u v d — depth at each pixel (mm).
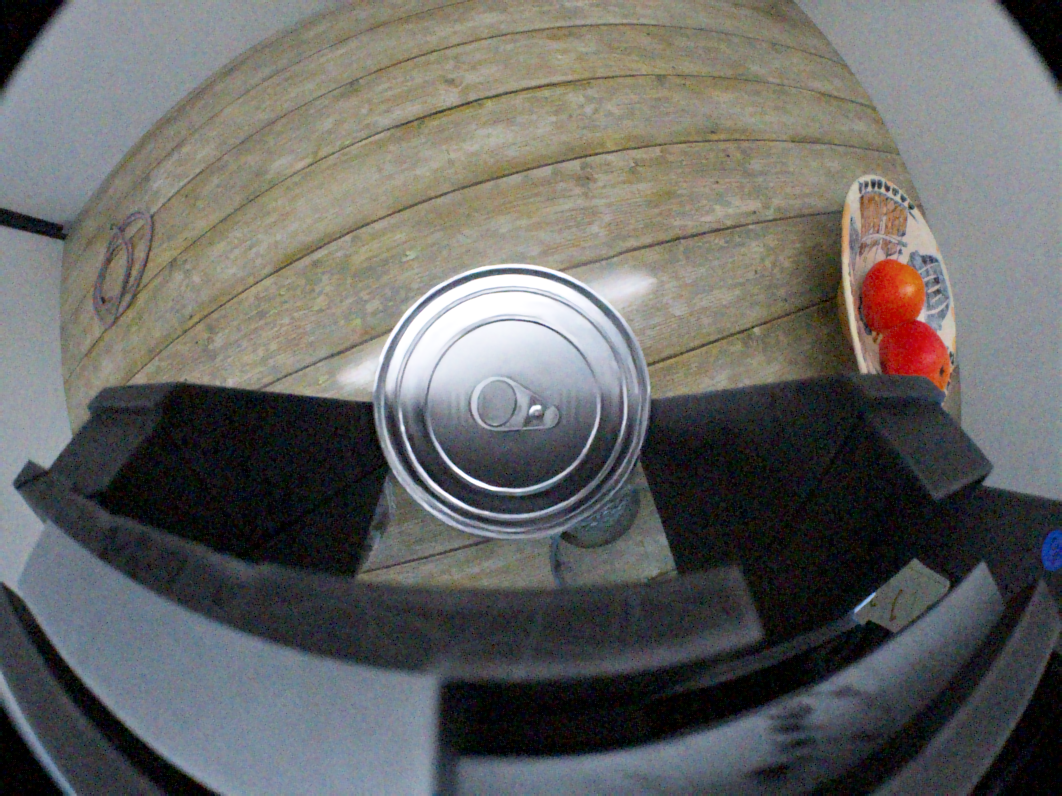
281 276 245
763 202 264
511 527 104
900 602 711
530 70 243
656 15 241
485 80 242
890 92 215
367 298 252
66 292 209
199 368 244
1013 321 169
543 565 275
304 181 239
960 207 205
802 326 275
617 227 259
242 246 239
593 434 103
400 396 98
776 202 265
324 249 246
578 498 105
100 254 215
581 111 249
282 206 240
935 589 545
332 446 71
